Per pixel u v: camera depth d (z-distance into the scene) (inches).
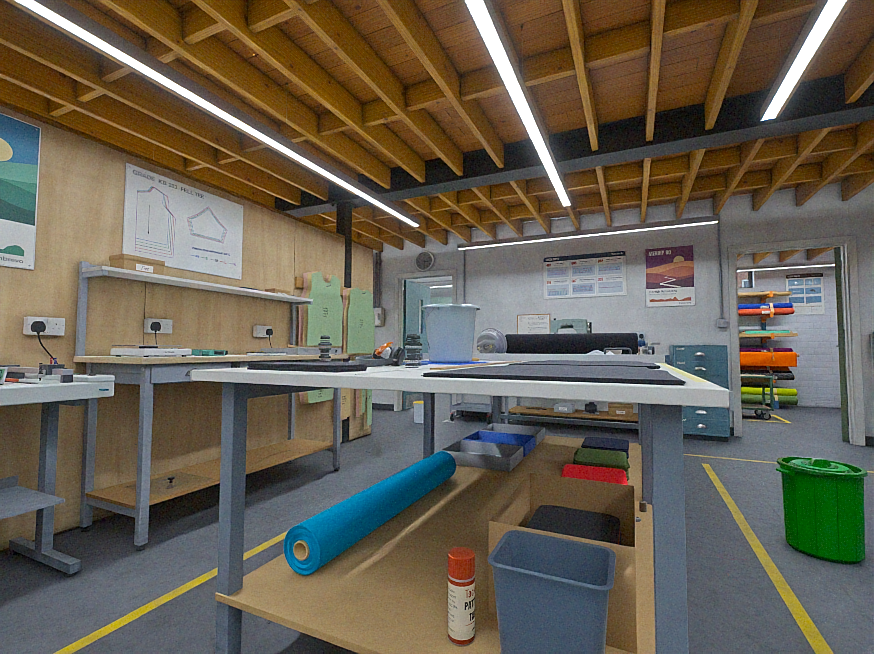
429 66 90.86
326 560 52.14
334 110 107.68
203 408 112.59
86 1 83.60
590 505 58.68
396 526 65.74
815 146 133.67
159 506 98.94
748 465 136.17
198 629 55.62
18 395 61.85
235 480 48.08
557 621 33.73
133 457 96.66
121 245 95.16
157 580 67.35
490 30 67.21
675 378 31.11
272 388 53.75
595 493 58.48
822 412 254.36
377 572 52.16
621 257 205.49
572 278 214.80
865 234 168.06
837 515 73.41
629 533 56.47
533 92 112.61
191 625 56.42
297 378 41.40
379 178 152.75
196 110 120.22
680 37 92.64
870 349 165.86
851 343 168.33
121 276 92.16
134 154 97.85
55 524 83.46
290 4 74.58
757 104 115.06
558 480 60.64
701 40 93.51
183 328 107.96
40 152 82.36
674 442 29.46
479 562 54.70
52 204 83.92
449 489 83.24
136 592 64.01
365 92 112.88
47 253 83.07
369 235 225.86
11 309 78.11
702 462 139.62
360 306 170.71
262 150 141.62
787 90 82.42
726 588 65.66
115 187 94.26
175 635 54.44
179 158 145.91
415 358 54.77
